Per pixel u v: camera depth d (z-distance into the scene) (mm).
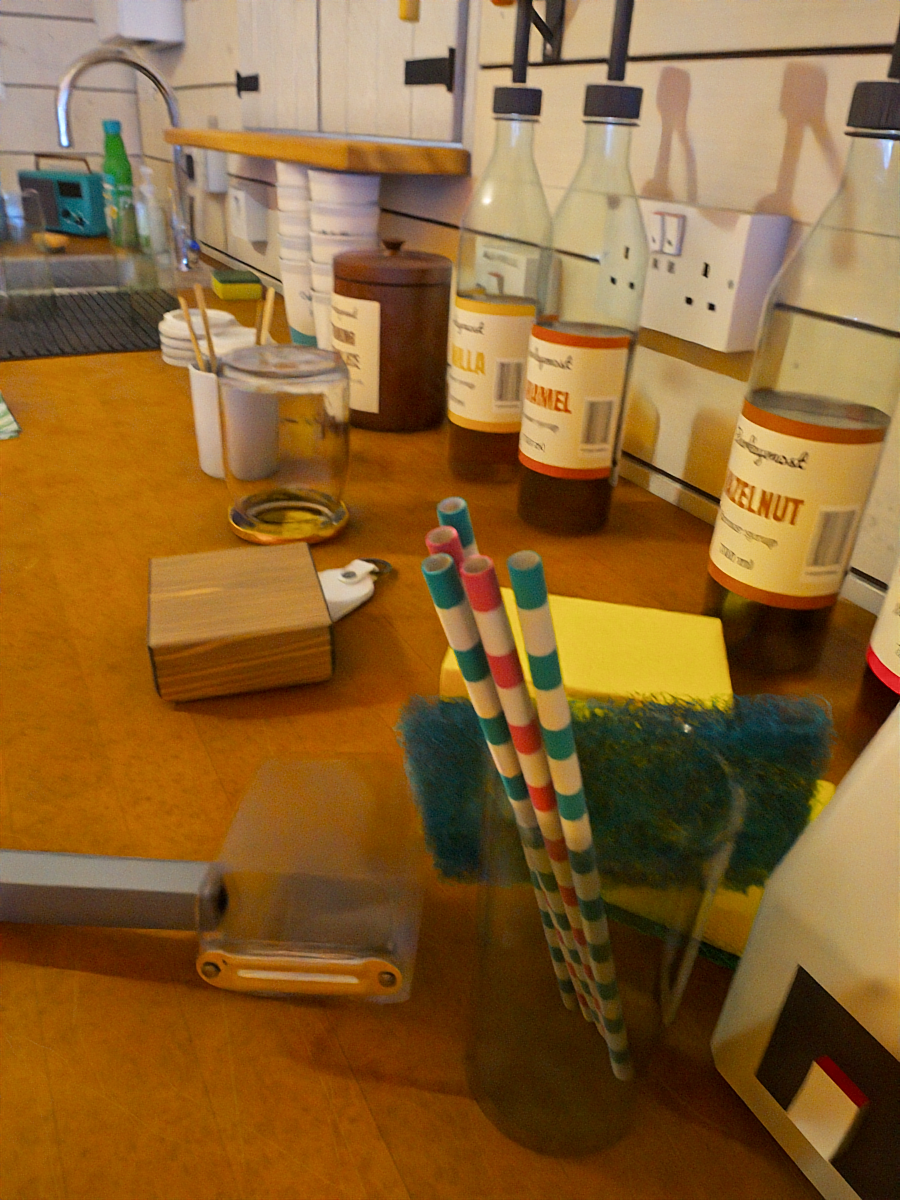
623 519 658
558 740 168
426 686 447
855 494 419
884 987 198
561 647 435
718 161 591
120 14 1611
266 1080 257
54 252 1717
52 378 916
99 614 492
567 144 728
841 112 502
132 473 686
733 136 575
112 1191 227
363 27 985
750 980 239
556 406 578
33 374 927
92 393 874
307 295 1032
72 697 421
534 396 589
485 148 837
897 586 379
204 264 1657
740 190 579
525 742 174
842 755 414
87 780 369
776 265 559
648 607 536
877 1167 208
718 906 293
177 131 1321
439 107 874
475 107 841
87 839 339
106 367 966
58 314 1149
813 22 506
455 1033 275
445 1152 242
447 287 778
